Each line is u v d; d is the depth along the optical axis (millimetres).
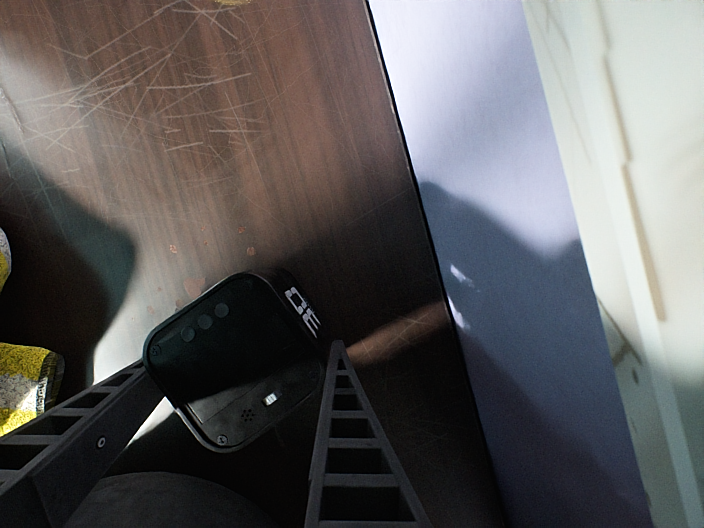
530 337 112
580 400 94
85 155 187
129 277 190
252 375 133
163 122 188
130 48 187
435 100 137
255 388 133
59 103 186
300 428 195
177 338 132
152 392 134
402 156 193
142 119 188
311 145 191
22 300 188
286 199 191
